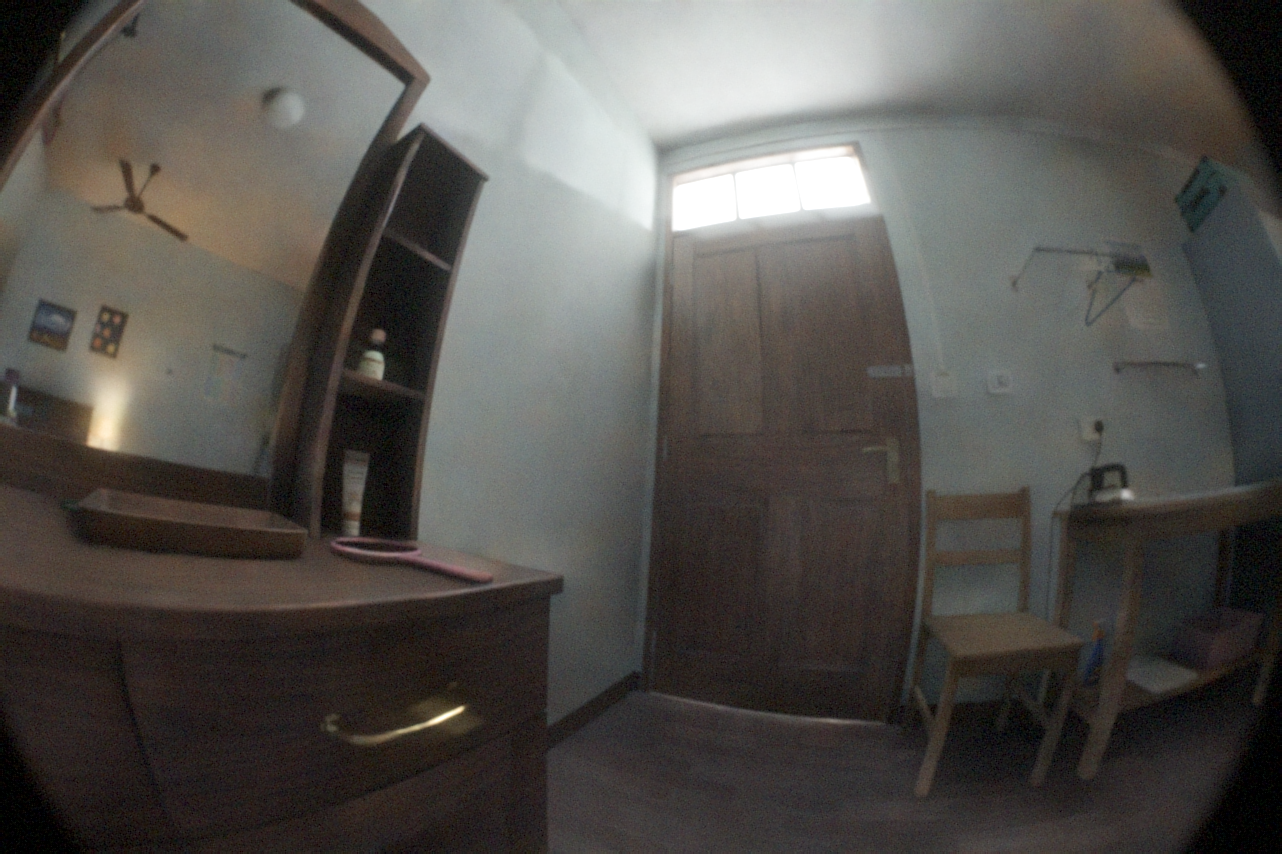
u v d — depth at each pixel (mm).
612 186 1489
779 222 1617
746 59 1319
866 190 1443
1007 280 1119
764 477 1475
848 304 1432
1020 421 1052
